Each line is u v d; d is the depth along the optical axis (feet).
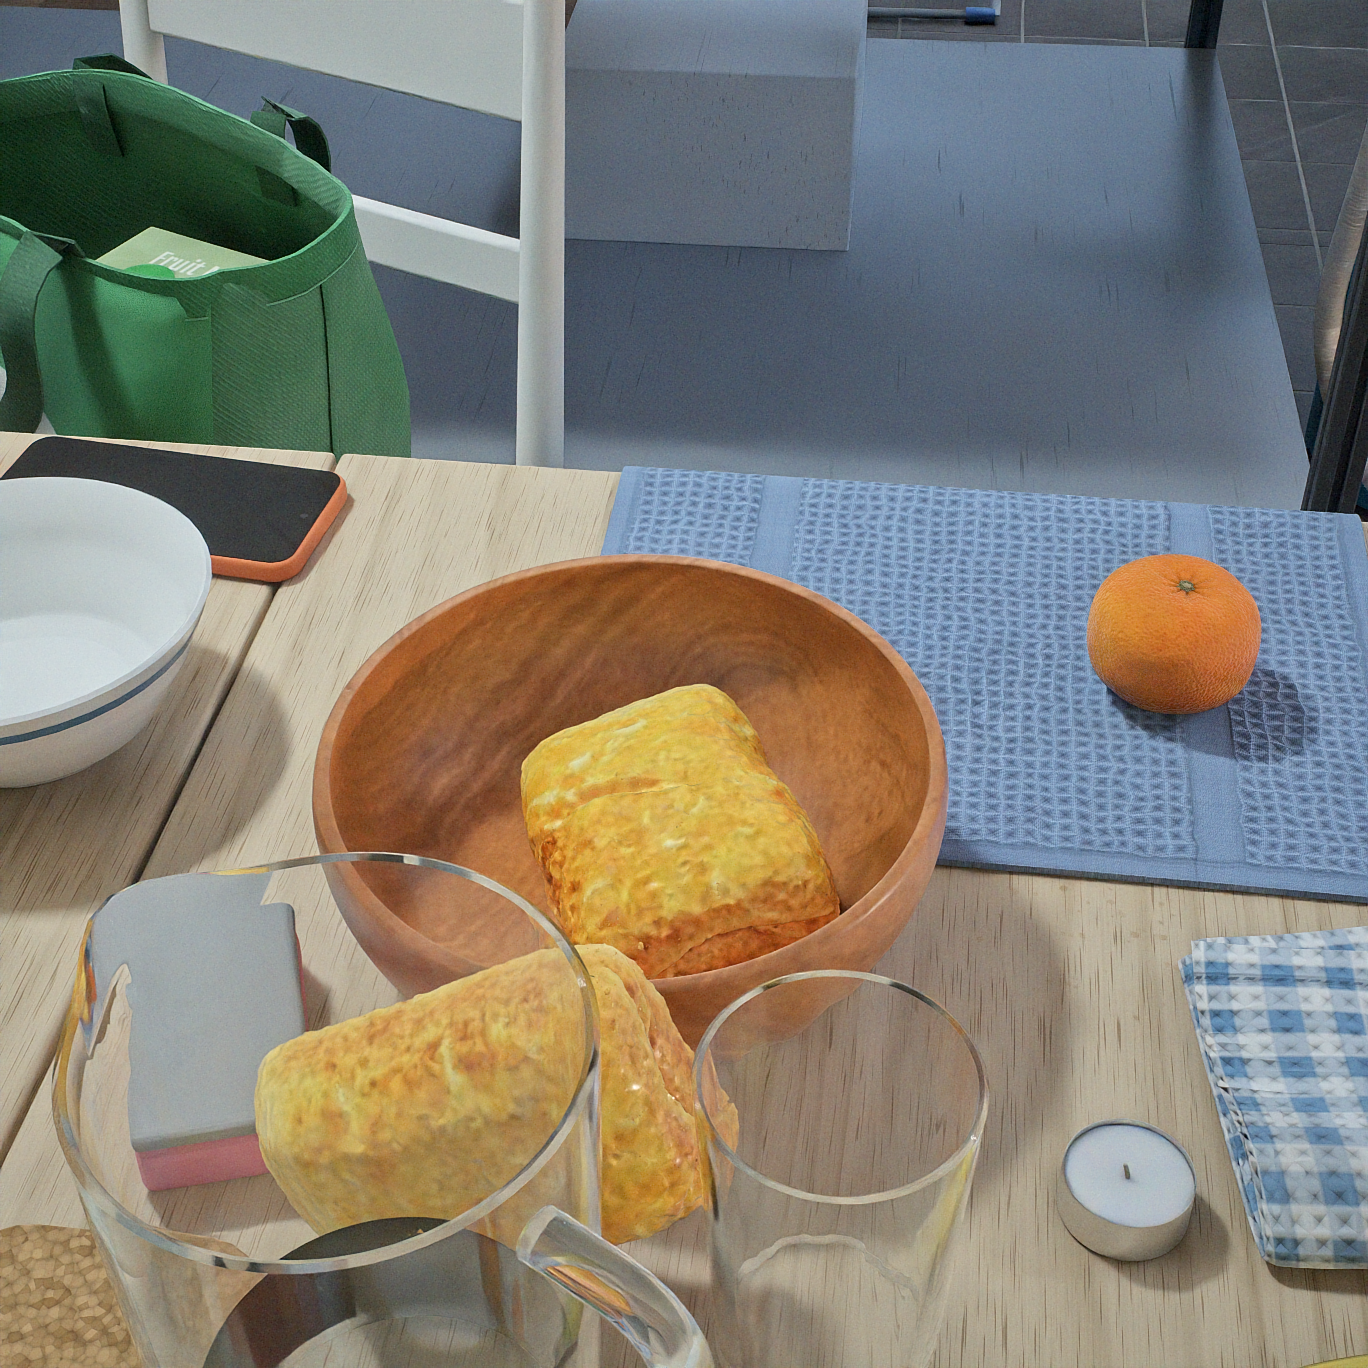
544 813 2.147
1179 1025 2.142
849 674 2.299
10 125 4.114
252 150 3.859
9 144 4.142
